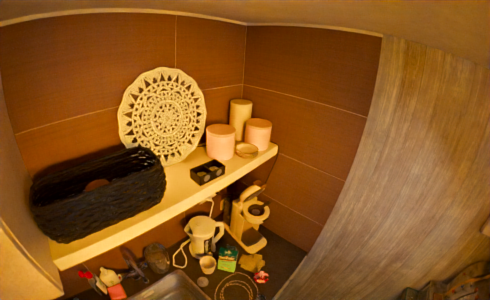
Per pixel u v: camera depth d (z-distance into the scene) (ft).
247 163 2.625
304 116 2.718
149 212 1.715
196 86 2.564
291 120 2.888
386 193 2.031
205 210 3.764
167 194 1.979
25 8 0.776
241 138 3.214
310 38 2.320
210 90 2.878
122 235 1.471
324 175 2.696
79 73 1.538
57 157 1.575
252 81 3.203
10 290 0.475
